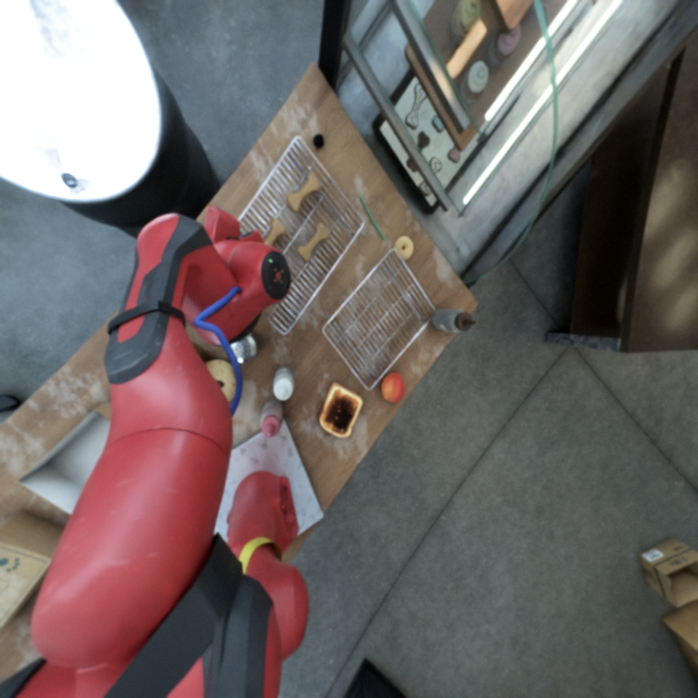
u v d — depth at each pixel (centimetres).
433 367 195.8
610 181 186.3
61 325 153.4
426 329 94.6
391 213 88.3
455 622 218.3
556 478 223.2
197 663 24.6
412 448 199.0
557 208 200.4
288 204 82.3
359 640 204.7
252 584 29.4
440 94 61.8
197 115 154.8
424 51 59.5
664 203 160.5
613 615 241.9
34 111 86.3
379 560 202.3
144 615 23.1
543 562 227.7
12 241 147.5
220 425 32.4
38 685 25.7
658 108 186.2
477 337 199.8
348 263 87.3
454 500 209.3
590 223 187.2
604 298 194.8
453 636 218.9
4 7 84.2
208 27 152.9
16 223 147.1
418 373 95.7
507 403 209.6
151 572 23.1
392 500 199.9
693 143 159.2
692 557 232.7
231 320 48.4
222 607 25.8
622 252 193.3
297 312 83.0
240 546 64.6
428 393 197.1
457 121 62.6
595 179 184.4
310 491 90.8
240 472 85.9
